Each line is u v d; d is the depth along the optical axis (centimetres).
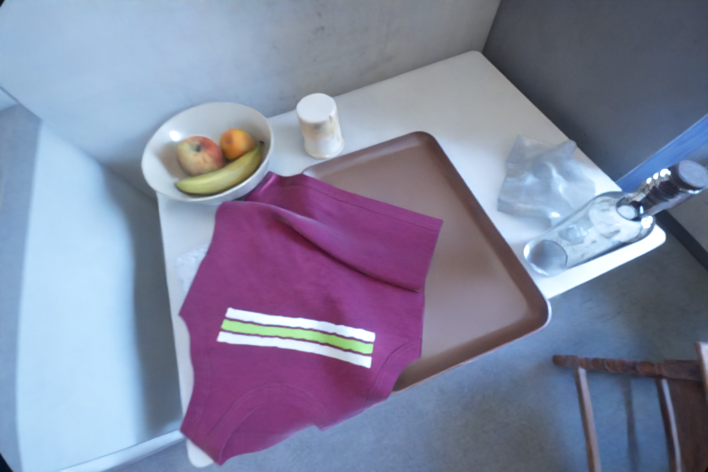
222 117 53.1
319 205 47.4
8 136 38.3
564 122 56.8
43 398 30.1
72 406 32.8
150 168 46.3
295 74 55.6
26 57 37.6
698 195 107.5
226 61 48.7
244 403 36.7
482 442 93.0
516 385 99.5
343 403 36.0
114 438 36.1
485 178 50.7
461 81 62.0
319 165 51.3
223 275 41.3
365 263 41.7
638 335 104.7
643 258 117.2
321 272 41.2
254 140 53.7
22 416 27.2
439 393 99.4
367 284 42.2
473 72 63.1
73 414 32.5
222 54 47.6
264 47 49.2
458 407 97.4
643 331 105.3
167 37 42.7
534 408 96.4
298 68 54.8
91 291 41.7
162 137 49.4
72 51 39.5
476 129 55.8
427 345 38.7
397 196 49.4
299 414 36.0
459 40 64.5
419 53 63.1
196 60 46.8
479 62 64.5
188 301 39.9
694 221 111.9
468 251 44.3
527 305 40.3
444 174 50.8
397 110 59.1
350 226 46.7
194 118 51.8
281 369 38.2
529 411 96.1
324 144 50.9
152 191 66.2
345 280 41.5
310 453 93.7
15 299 31.1
